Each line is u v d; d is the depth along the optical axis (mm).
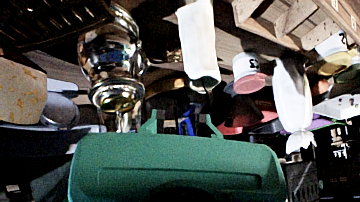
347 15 259
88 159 137
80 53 191
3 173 3527
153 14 223
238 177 176
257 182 180
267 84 541
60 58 252
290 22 247
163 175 154
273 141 5735
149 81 387
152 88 399
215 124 720
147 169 151
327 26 272
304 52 322
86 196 122
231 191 150
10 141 426
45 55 244
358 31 289
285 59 393
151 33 254
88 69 199
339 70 330
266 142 5993
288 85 391
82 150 138
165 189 133
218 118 703
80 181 126
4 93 177
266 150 201
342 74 346
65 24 132
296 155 5155
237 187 170
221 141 189
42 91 199
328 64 307
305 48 313
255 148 198
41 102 205
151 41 270
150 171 152
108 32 187
